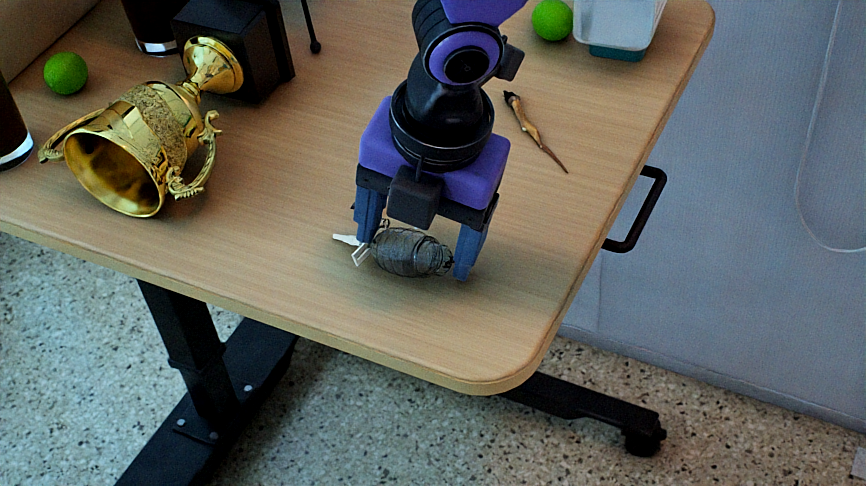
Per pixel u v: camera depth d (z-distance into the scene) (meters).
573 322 1.758
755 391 1.666
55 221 0.910
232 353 1.727
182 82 0.931
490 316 0.800
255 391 1.671
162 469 1.587
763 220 1.420
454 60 0.627
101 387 1.799
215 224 0.892
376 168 0.730
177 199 0.847
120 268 0.883
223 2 0.963
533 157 0.917
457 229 0.865
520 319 0.796
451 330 0.794
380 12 1.084
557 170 0.904
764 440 1.627
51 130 0.994
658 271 1.579
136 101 0.876
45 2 1.061
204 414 1.628
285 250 0.865
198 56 0.946
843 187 1.326
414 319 0.804
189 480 1.570
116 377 1.811
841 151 1.291
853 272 1.414
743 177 1.384
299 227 0.882
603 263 1.622
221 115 0.991
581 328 1.759
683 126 1.369
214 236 0.882
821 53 1.212
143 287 1.414
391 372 1.770
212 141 0.890
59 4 1.079
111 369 1.824
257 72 0.965
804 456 1.603
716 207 1.441
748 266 1.491
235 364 1.711
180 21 0.950
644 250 1.561
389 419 1.706
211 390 1.567
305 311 0.818
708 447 1.625
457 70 0.633
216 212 0.902
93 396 1.788
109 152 0.918
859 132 1.262
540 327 0.789
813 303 1.485
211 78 0.948
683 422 1.659
